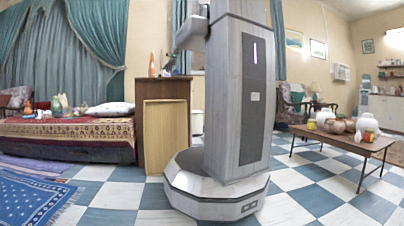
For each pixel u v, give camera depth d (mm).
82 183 912
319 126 1214
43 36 1896
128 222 636
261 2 599
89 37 1998
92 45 2035
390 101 1943
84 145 1113
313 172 1073
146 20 2279
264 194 703
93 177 1018
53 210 574
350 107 3258
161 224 648
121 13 2002
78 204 690
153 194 897
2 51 1600
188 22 617
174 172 751
